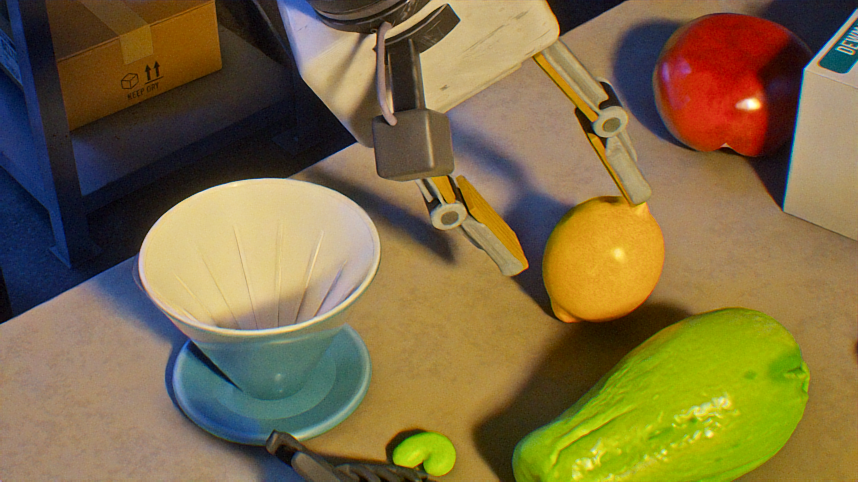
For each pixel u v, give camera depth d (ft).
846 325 2.448
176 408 2.431
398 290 2.632
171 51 6.892
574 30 3.293
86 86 6.713
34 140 6.216
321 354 2.316
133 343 2.568
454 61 1.995
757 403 2.050
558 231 2.453
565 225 2.444
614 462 2.055
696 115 2.770
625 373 2.126
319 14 1.988
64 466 2.337
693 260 2.628
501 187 2.851
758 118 2.734
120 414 2.427
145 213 6.772
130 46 6.746
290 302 2.454
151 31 6.777
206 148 6.708
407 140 1.798
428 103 2.035
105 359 2.539
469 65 2.005
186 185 6.923
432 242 2.733
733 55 2.803
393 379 2.449
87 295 2.682
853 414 2.278
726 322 2.135
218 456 2.335
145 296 2.669
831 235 2.646
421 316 2.571
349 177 2.915
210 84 7.019
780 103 2.734
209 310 2.400
